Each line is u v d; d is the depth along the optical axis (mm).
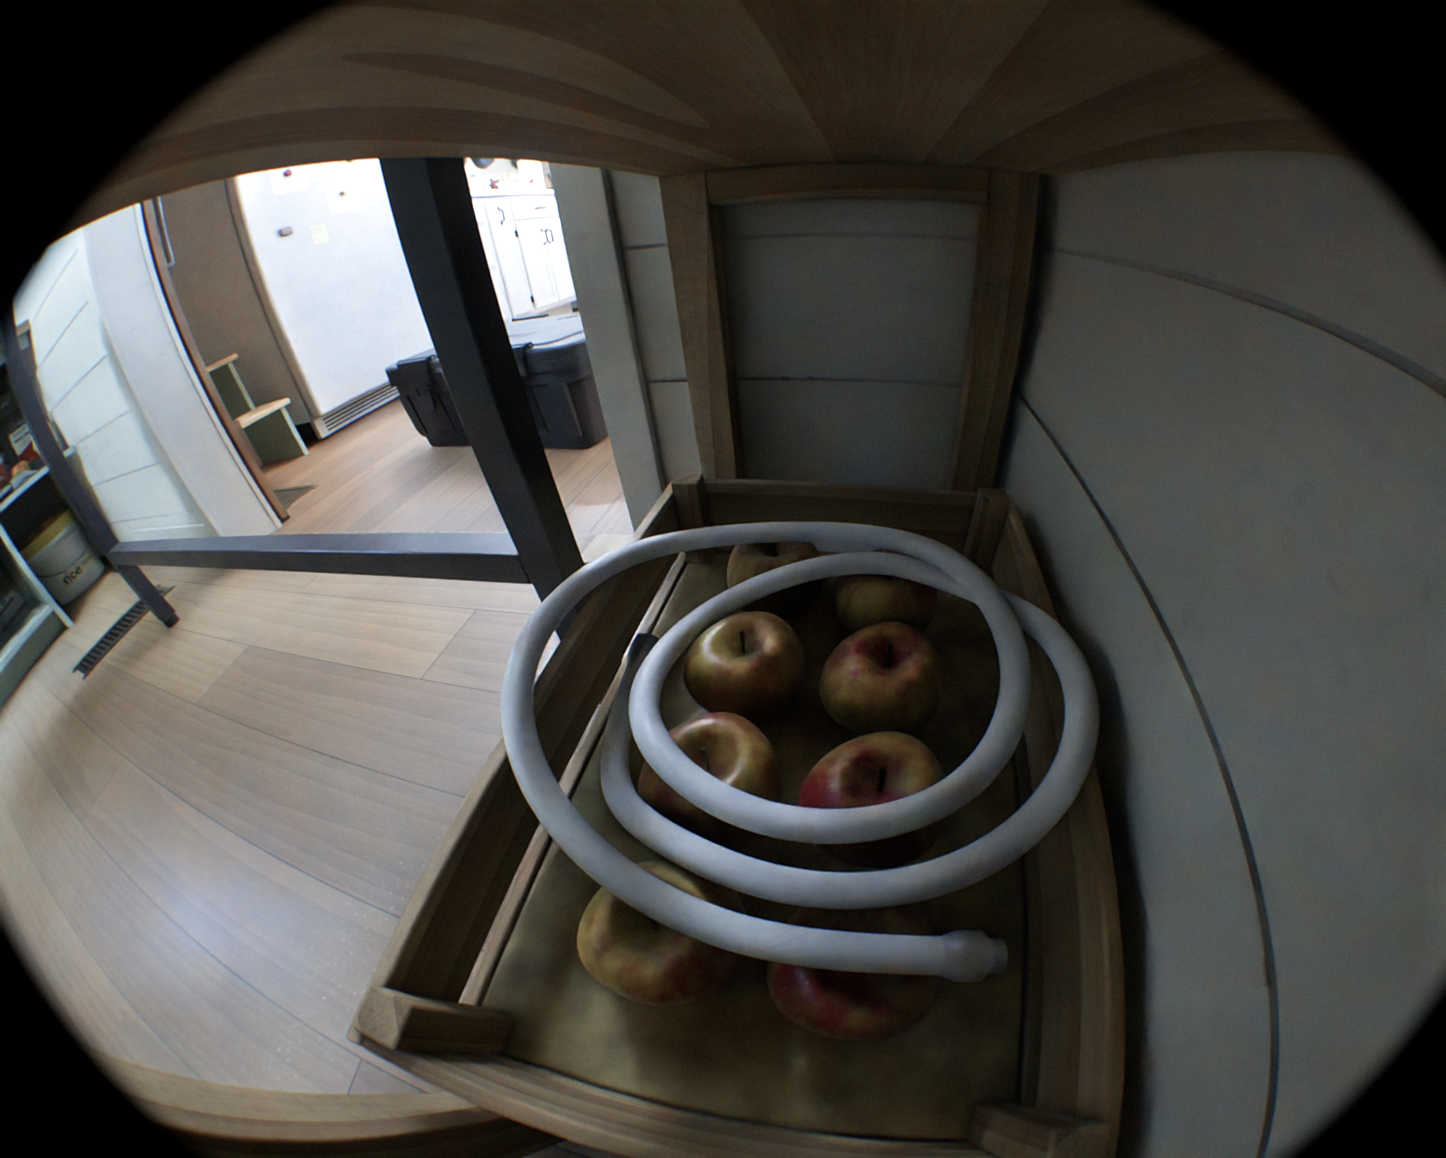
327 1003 302
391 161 177
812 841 205
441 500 973
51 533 805
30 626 674
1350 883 73
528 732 236
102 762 487
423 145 115
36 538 757
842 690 291
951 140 189
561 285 2797
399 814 451
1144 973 148
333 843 423
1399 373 63
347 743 520
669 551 358
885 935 168
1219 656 153
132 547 566
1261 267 105
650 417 526
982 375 394
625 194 357
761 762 251
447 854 200
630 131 162
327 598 748
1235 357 134
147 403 611
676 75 97
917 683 279
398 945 167
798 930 170
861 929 186
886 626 310
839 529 356
